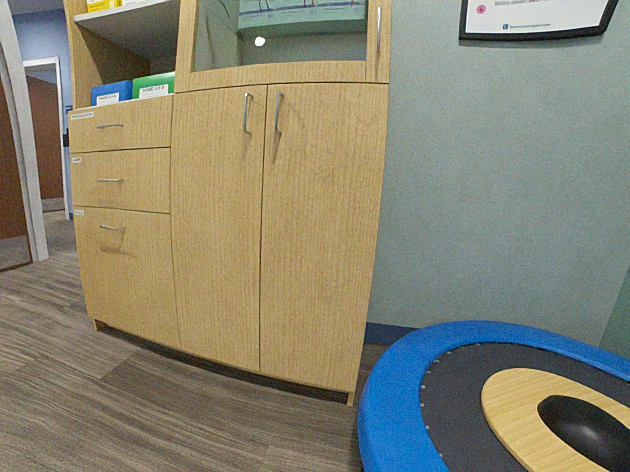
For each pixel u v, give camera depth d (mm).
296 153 688
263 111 687
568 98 817
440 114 945
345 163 664
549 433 462
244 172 731
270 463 609
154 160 796
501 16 809
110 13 774
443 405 562
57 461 556
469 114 917
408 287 1103
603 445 419
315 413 787
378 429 483
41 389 737
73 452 575
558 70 808
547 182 888
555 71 811
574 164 851
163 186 805
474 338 806
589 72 789
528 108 856
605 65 777
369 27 581
